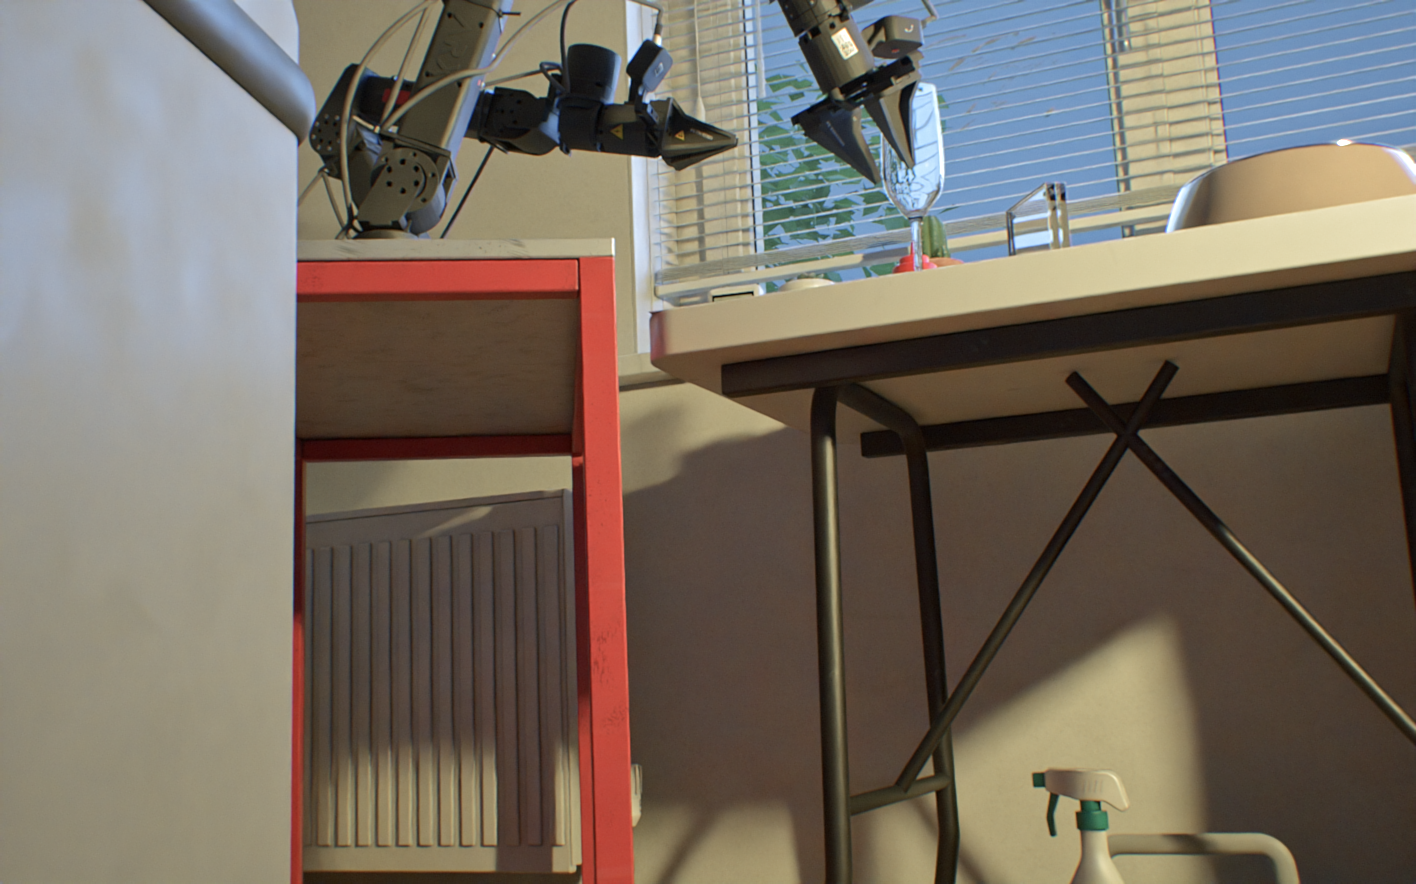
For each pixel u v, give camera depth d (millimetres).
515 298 1143
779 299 1309
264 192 562
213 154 521
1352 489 1705
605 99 1657
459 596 1995
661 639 2018
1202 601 1750
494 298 1140
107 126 452
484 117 1697
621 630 1083
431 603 2014
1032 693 1812
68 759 409
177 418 483
